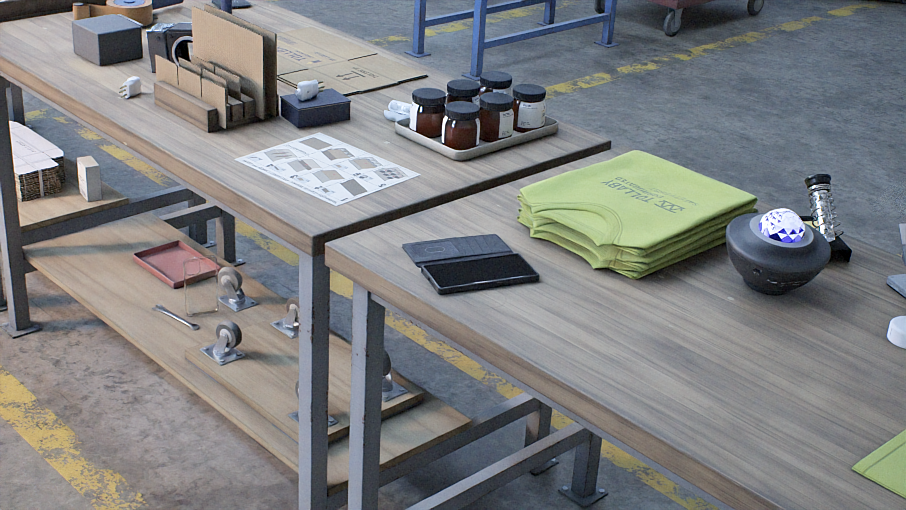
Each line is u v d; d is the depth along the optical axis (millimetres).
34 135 3766
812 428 1695
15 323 3327
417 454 2619
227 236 3704
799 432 1685
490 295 1978
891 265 2152
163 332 2958
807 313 1983
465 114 2446
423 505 2468
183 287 3157
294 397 2700
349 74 2857
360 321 2148
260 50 2506
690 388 1768
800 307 1999
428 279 2005
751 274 1987
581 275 2056
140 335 2940
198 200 3775
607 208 2151
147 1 3118
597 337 1880
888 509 1546
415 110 2526
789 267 1952
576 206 2162
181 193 3729
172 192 3706
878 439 1681
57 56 2880
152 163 2550
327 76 2837
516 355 1826
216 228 3713
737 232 2016
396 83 2832
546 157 2499
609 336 1885
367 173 2378
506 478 2602
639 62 5706
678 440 1653
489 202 2292
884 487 1586
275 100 2568
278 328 2948
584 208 2156
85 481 2799
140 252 3275
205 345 2869
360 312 2141
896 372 1838
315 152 2456
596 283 2034
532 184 2214
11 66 2840
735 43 6052
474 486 2534
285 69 2863
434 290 1983
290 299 2915
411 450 2600
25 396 3081
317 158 2430
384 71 2889
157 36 2772
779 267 1952
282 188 2297
